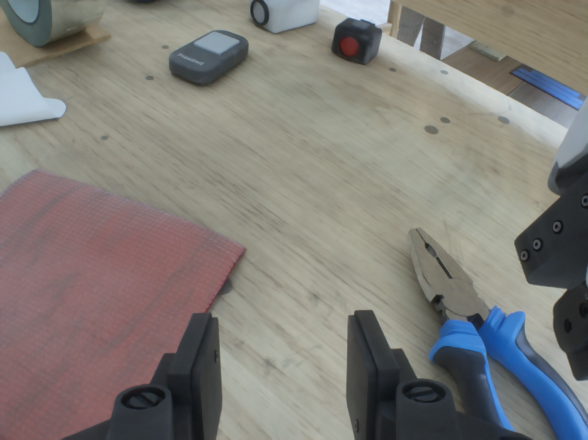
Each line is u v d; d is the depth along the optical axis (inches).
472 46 79.66
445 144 16.21
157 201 12.83
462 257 12.90
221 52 16.82
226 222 12.65
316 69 18.34
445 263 11.67
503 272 12.74
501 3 17.08
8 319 9.73
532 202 14.82
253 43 19.11
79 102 15.26
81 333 9.79
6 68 15.74
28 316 9.85
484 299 12.05
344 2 110.52
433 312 11.60
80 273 10.76
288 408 9.59
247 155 14.51
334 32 18.80
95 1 15.95
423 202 14.14
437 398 4.37
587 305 6.51
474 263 12.82
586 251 4.87
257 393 9.72
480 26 18.02
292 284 11.63
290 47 19.25
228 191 13.41
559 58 16.71
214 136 14.91
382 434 4.39
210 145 14.61
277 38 19.63
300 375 10.11
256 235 12.49
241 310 10.97
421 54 20.37
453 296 11.06
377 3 112.76
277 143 15.07
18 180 12.24
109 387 9.15
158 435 3.69
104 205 12.10
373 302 11.58
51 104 14.92
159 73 16.89
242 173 13.96
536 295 12.35
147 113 15.28
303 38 19.91
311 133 15.62
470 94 18.69
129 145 14.16
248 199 13.31
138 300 10.52
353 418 5.55
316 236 12.73
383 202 13.92
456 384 10.39
